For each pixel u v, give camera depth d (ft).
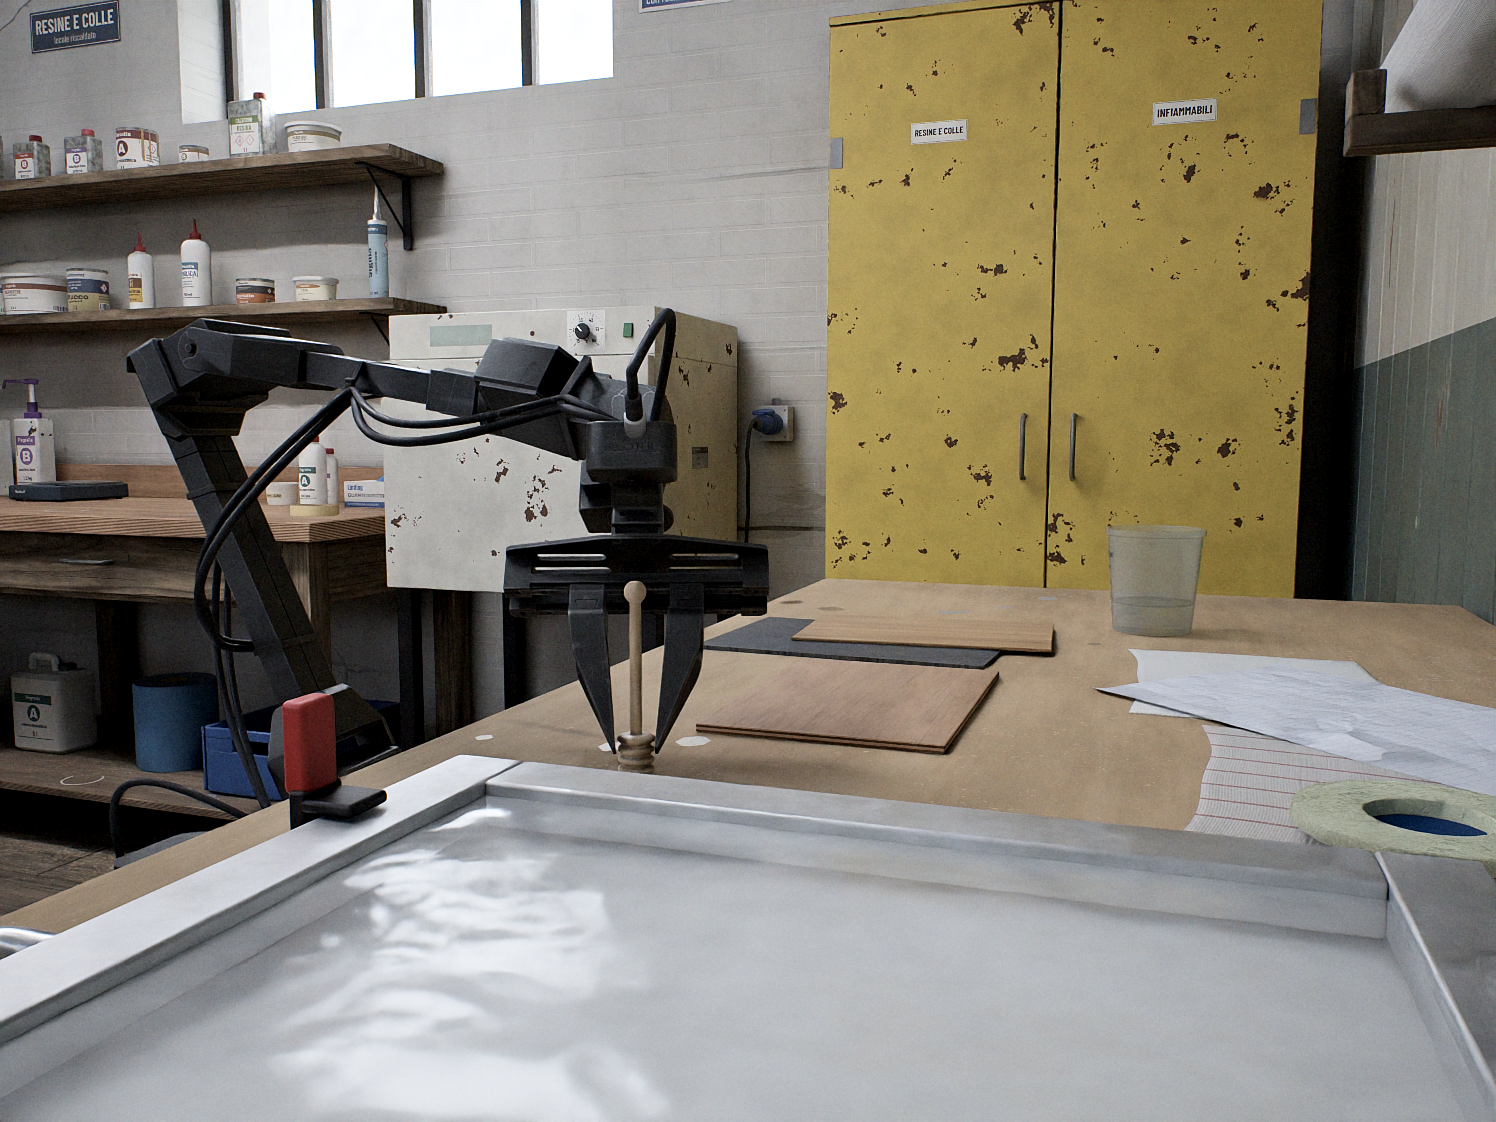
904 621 3.825
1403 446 5.752
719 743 2.389
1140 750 2.341
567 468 8.262
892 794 2.050
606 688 2.097
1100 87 7.181
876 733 2.393
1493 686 2.949
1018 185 7.397
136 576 9.238
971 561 7.728
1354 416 7.315
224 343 2.500
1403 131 3.103
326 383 2.558
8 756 10.735
